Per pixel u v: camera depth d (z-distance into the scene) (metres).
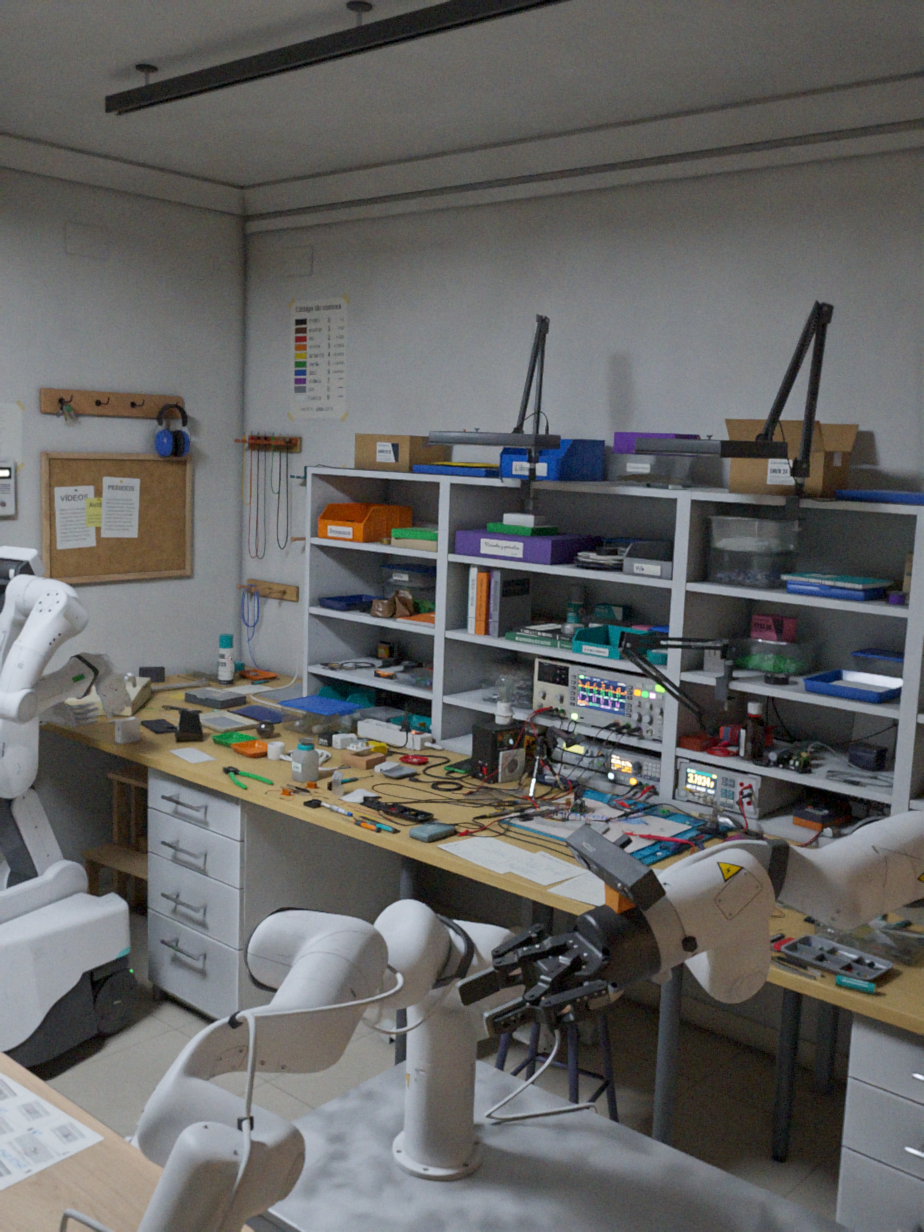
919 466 3.003
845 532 3.115
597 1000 1.026
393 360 4.153
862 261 3.056
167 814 3.438
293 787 3.164
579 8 2.513
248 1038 1.122
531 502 3.363
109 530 4.302
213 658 4.733
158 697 4.172
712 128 3.259
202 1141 0.942
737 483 3.027
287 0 2.531
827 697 2.822
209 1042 1.084
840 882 1.209
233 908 3.263
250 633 4.780
